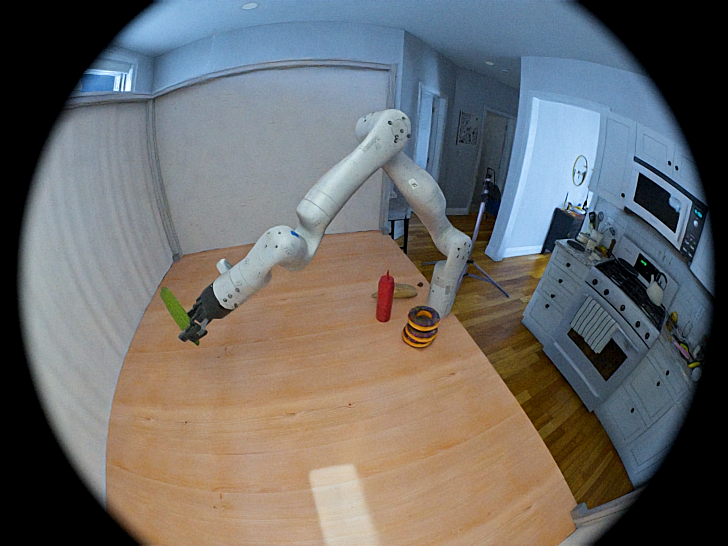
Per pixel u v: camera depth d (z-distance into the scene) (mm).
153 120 690
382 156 419
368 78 945
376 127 391
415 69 2129
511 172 2430
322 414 551
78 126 198
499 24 1013
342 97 977
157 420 435
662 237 782
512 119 3502
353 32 1614
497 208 4207
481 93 3071
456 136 3486
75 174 275
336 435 507
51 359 164
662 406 436
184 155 890
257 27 1299
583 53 709
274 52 1563
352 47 1731
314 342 747
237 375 618
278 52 1576
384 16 1366
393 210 2443
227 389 575
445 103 2907
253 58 1534
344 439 500
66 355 241
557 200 2811
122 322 600
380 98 1022
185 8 446
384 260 1178
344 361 694
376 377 652
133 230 721
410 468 441
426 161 3561
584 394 1214
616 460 676
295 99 924
